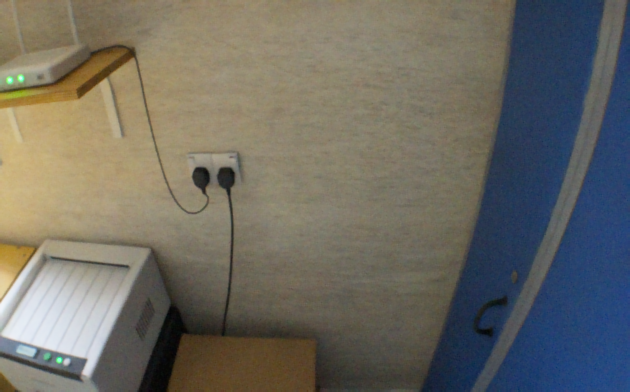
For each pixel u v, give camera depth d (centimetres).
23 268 104.5
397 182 87.2
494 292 68.8
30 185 99.0
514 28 58.5
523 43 55.6
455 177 85.0
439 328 114.4
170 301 116.2
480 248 78.6
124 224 102.7
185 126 84.5
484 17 65.4
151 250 104.7
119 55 70.8
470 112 76.2
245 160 87.9
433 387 108.3
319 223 95.6
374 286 106.0
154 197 96.3
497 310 66.4
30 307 90.2
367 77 74.8
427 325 113.9
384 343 120.4
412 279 103.4
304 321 117.2
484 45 68.3
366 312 112.4
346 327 117.1
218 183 92.0
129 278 95.3
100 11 71.1
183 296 116.7
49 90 58.7
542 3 47.4
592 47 36.5
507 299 62.2
